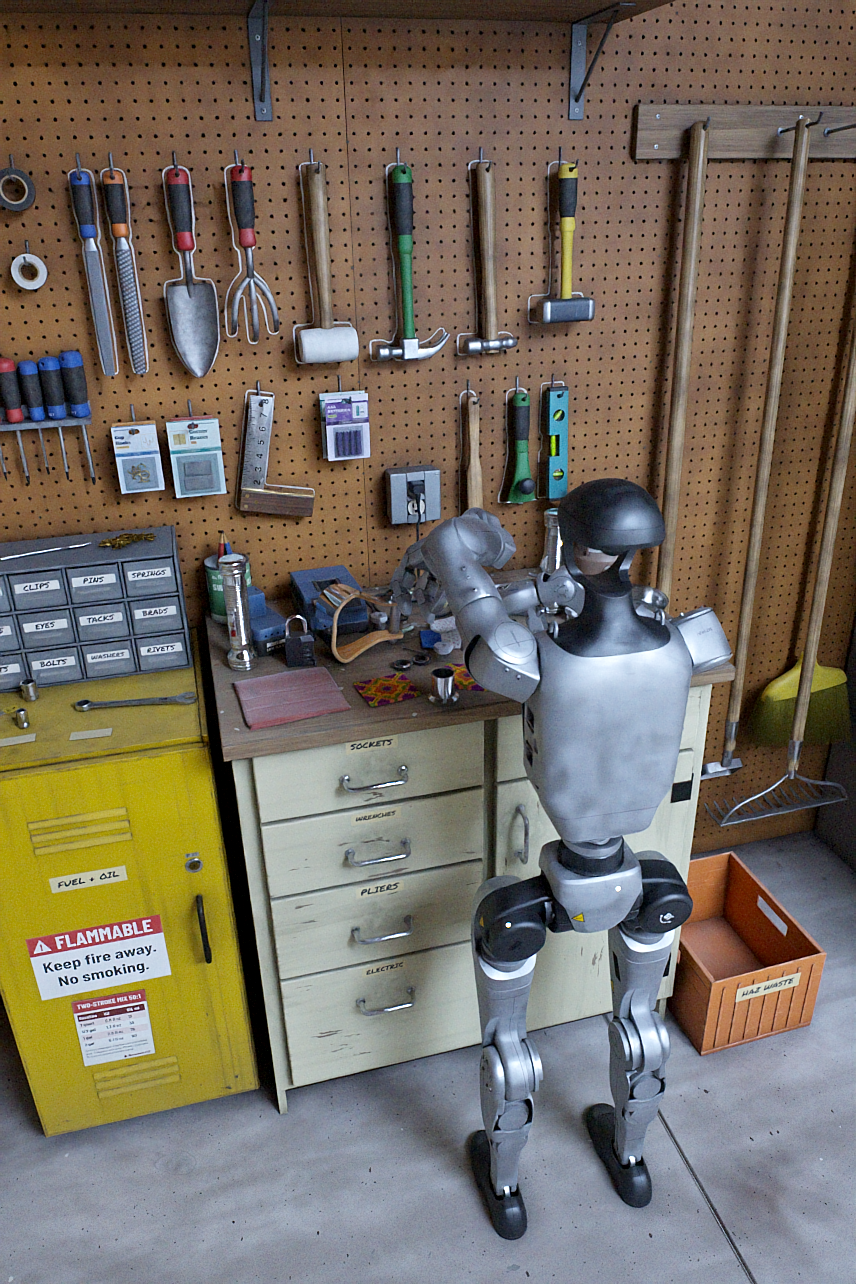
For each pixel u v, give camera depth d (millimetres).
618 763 1201
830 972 2126
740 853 2518
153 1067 1730
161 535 1695
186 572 1818
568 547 1157
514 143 1652
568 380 1863
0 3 1318
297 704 1481
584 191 1718
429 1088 1873
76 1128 1743
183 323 1598
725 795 2455
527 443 1853
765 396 1885
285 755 1444
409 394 1790
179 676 1675
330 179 1598
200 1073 1767
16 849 1467
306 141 1564
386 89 1563
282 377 1714
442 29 1547
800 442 2067
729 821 2182
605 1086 1868
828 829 2523
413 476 1803
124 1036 1679
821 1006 2037
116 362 1628
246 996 1742
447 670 1492
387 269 1684
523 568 2014
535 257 1745
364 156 1597
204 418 1686
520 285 1759
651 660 1149
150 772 1474
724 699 2317
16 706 1582
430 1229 1612
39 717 1551
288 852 1522
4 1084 1897
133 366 1638
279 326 1676
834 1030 1977
